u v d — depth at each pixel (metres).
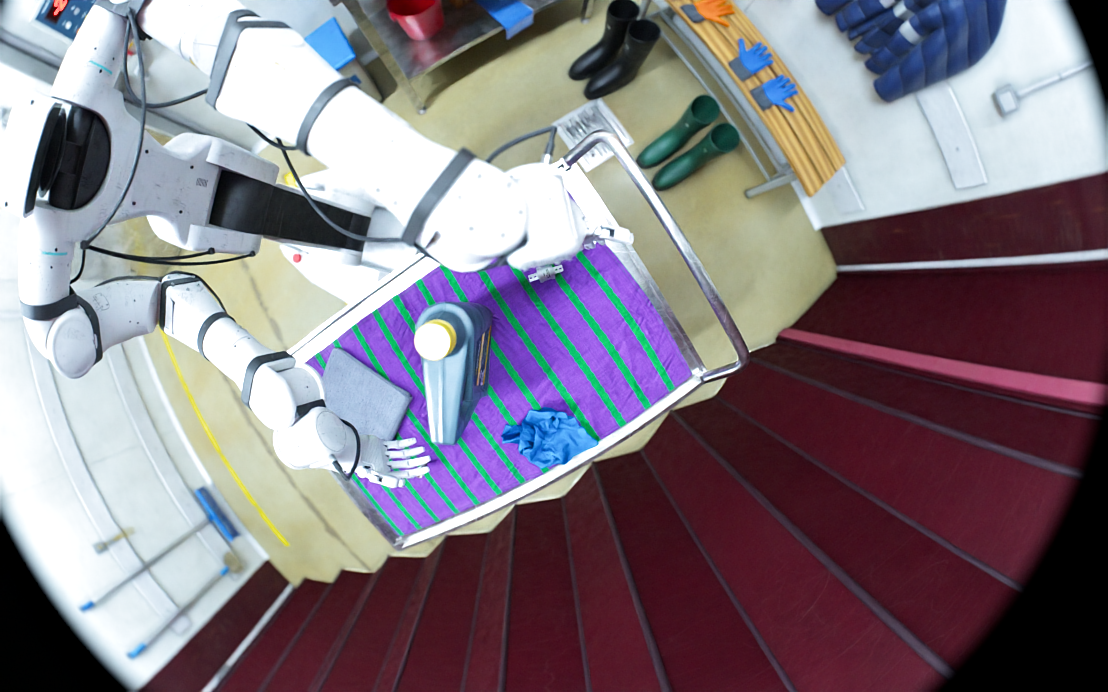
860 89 0.907
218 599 0.865
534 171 0.354
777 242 1.571
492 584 1.032
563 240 0.350
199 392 1.520
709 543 0.770
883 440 0.583
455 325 0.446
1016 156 0.334
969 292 0.636
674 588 0.655
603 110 1.621
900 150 0.864
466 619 0.893
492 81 1.598
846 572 0.349
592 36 1.612
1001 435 0.223
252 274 1.554
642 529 0.957
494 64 1.602
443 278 0.699
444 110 1.591
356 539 1.492
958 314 0.640
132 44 0.513
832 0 0.684
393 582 1.248
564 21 1.615
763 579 0.520
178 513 1.077
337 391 0.669
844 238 1.415
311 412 0.402
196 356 1.530
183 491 1.220
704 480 1.004
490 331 0.681
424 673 0.602
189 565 0.875
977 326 0.525
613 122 1.609
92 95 0.156
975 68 0.372
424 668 0.626
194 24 0.212
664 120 1.593
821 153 1.146
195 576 0.852
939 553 0.201
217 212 0.518
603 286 0.699
